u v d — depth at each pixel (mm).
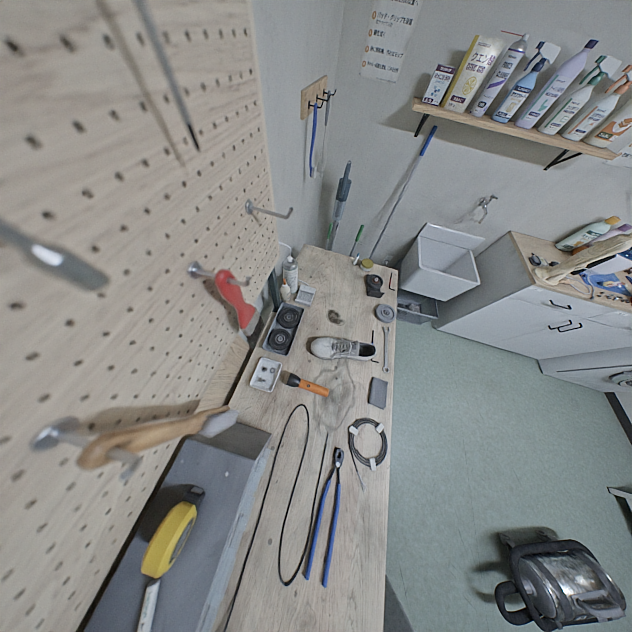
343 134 1076
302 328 739
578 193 1016
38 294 100
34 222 91
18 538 123
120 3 98
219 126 182
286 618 392
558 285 1024
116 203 121
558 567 915
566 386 1661
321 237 1794
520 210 1157
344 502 494
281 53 430
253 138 240
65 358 119
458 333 1691
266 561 428
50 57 82
